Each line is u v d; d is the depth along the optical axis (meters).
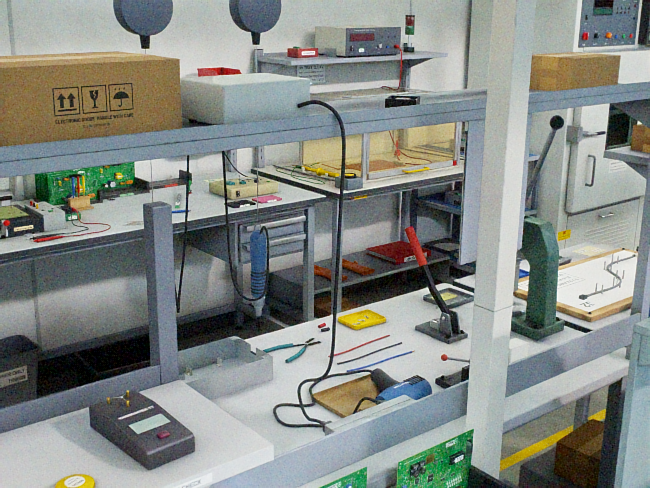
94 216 3.660
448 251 5.463
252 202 3.891
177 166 4.419
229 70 4.306
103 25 3.998
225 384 2.059
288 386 2.111
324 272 4.802
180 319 4.542
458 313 2.604
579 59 1.962
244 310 4.713
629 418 1.515
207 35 4.355
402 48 5.150
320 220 5.121
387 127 1.552
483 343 1.682
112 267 4.315
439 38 5.402
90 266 4.237
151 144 1.259
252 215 3.890
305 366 2.225
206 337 4.696
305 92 1.479
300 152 4.712
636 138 2.395
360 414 1.708
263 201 3.916
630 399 1.506
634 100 2.166
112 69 1.240
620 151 2.382
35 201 3.897
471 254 1.792
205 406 1.154
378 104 1.743
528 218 2.431
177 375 1.232
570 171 5.151
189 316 4.576
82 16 3.925
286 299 4.760
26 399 3.750
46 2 3.808
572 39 4.922
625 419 1.521
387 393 1.936
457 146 4.728
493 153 1.580
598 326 2.515
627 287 2.796
